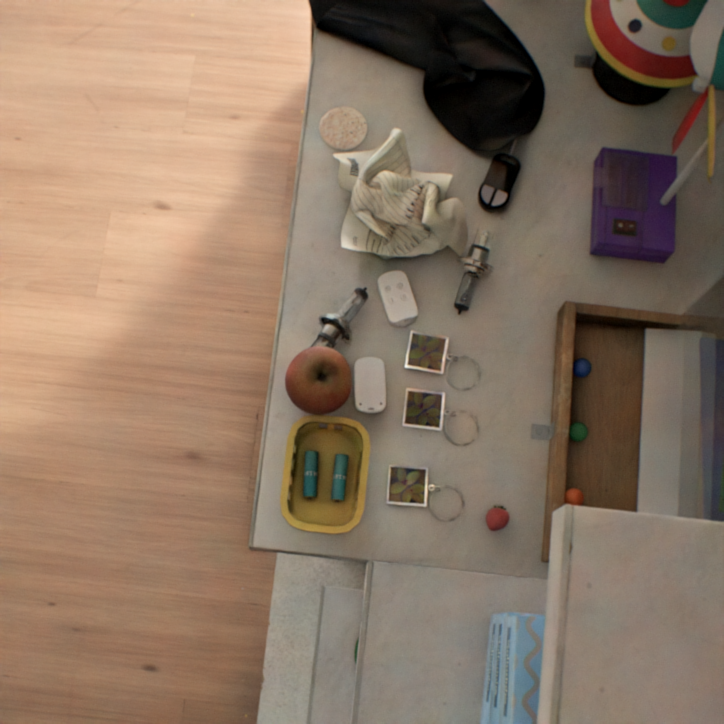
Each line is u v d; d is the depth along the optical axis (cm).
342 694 126.1
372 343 103.7
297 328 104.0
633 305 104.5
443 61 106.6
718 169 107.6
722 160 107.8
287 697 166.0
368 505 100.4
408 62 109.0
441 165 107.6
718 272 105.3
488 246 105.8
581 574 49.2
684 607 48.9
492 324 104.1
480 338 103.8
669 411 100.5
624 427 101.2
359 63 110.0
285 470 98.0
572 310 100.8
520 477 101.0
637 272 105.2
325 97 109.2
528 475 101.0
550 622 50.1
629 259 105.5
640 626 48.7
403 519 100.1
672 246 102.2
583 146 108.1
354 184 104.2
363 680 87.3
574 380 102.1
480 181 107.2
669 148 108.1
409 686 87.2
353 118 108.3
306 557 170.5
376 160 102.5
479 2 111.3
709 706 48.0
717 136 88.8
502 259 105.5
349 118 108.3
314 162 107.6
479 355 103.4
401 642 88.0
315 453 99.8
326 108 108.9
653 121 108.7
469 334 103.9
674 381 101.0
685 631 48.7
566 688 48.1
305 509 100.1
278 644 167.6
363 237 104.7
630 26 97.4
